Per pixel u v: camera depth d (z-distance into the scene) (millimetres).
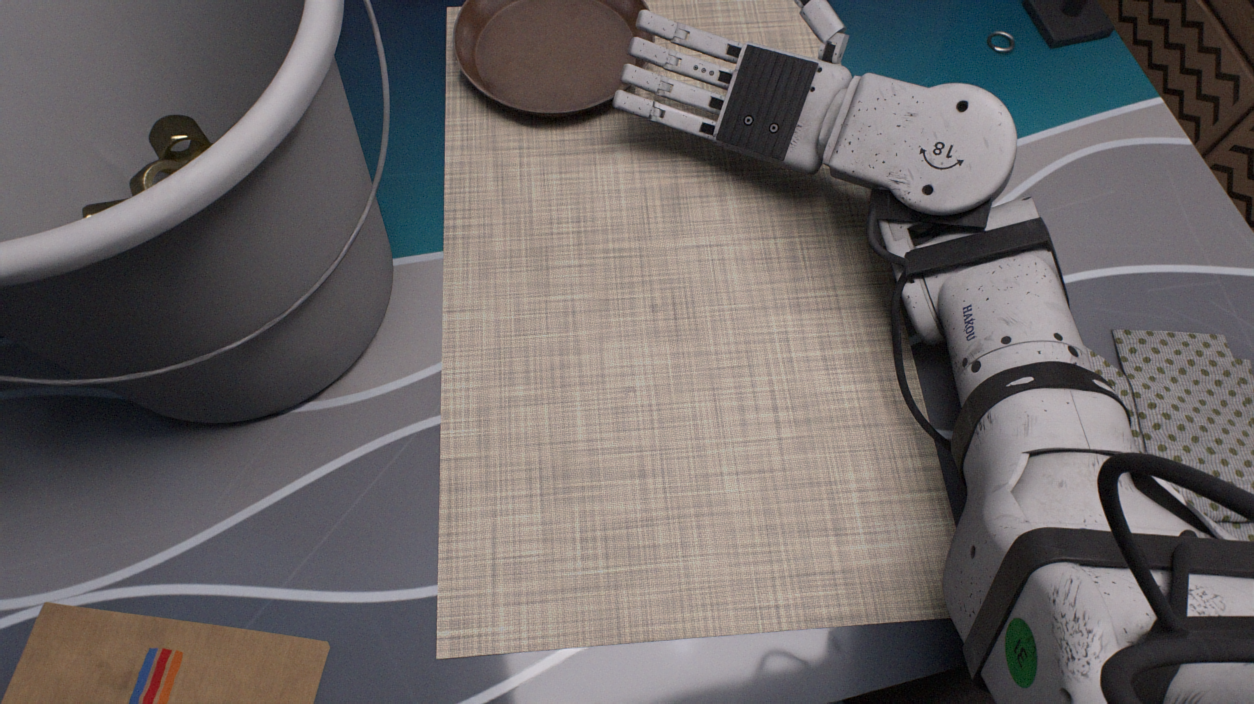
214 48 571
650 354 619
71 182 590
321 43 383
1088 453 440
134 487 574
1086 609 338
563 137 704
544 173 688
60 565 551
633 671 527
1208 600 346
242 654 527
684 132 708
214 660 526
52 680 521
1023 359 481
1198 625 317
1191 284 652
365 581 549
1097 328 635
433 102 721
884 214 560
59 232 334
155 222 344
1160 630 320
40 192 570
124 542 558
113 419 595
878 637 538
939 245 549
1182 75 943
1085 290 649
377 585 548
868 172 547
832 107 583
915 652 534
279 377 541
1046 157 703
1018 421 455
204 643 530
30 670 523
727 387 608
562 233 663
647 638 534
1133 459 236
